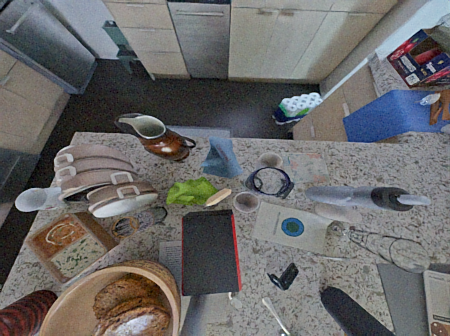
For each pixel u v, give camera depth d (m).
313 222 0.386
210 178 0.423
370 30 1.112
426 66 0.501
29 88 1.252
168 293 0.243
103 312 0.267
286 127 1.534
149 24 1.125
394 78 0.569
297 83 1.741
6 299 0.323
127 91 1.661
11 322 0.259
